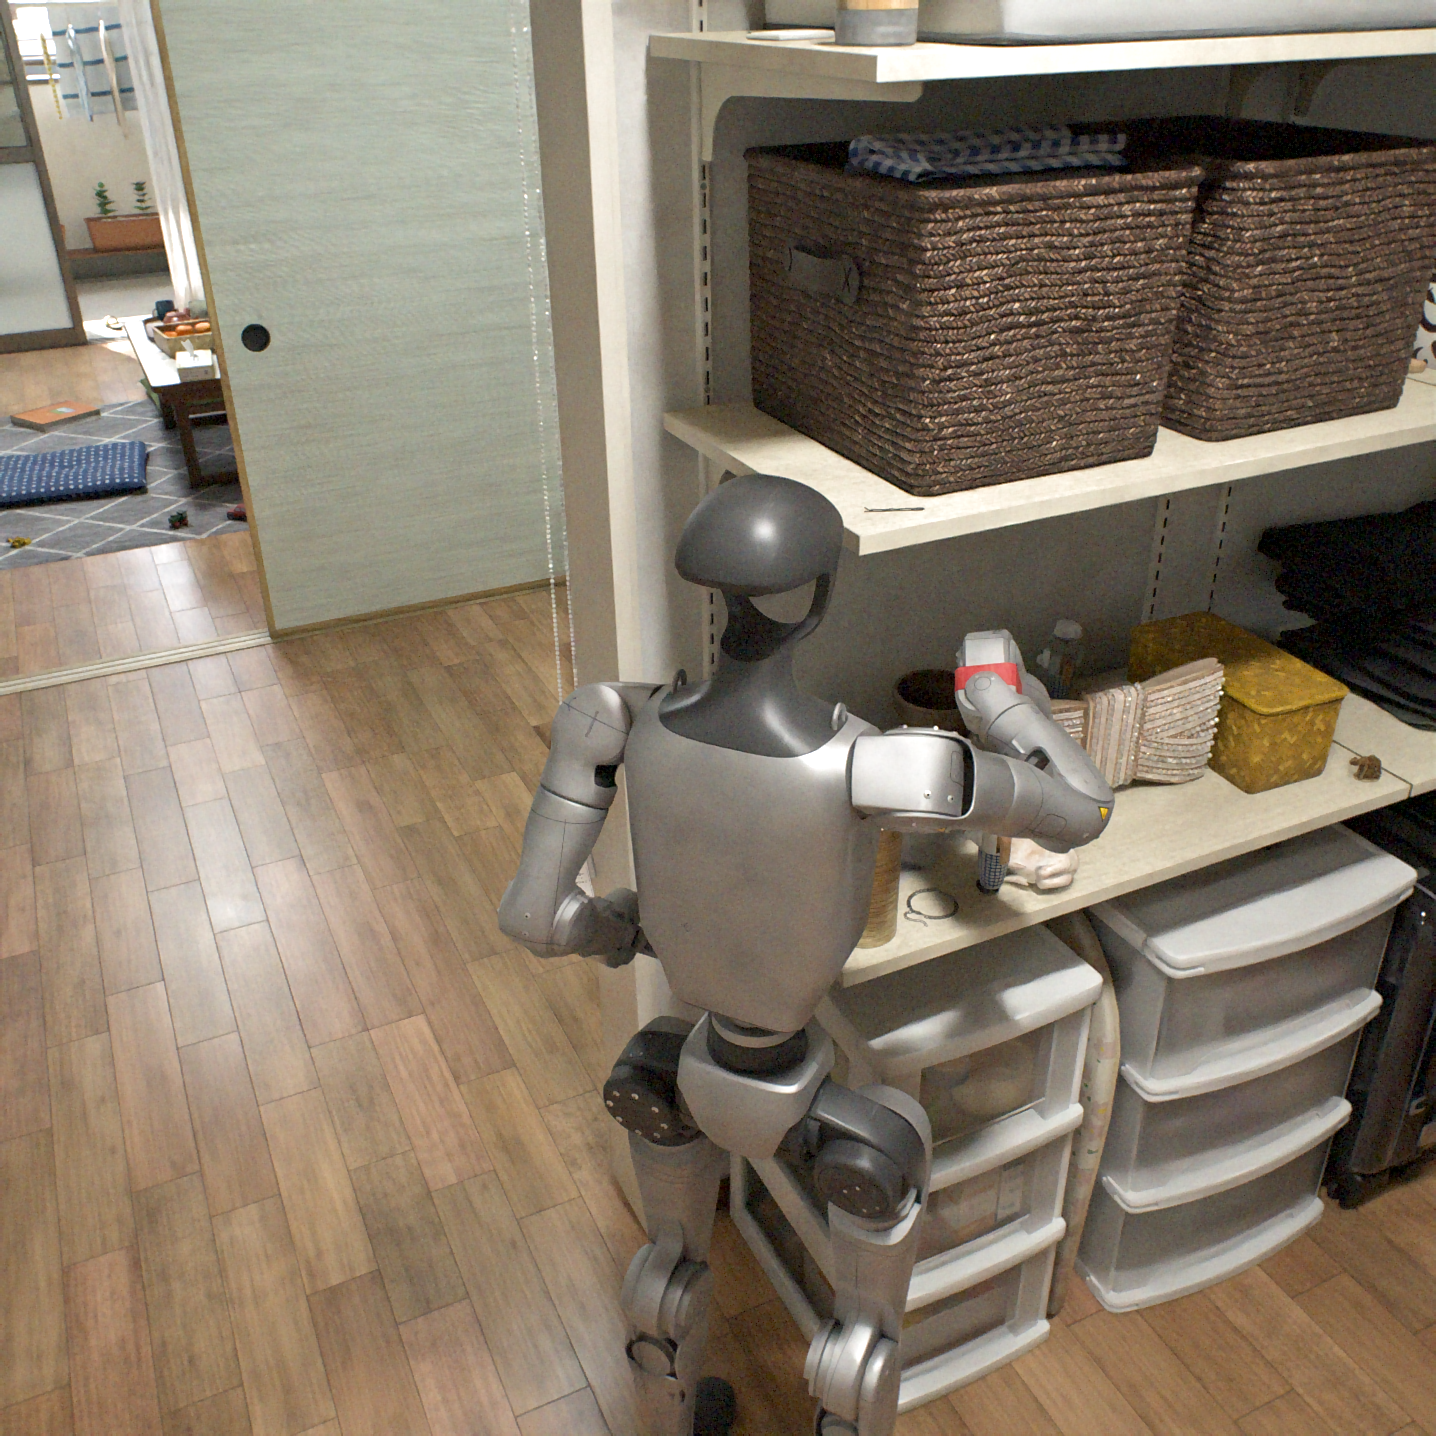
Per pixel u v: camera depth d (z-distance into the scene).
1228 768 1.675
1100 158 1.250
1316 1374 1.844
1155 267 1.217
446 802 3.138
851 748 1.091
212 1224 2.090
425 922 2.744
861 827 1.125
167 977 2.605
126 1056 2.416
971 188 1.190
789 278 1.328
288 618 3.910
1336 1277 1.979
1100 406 1.261
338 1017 2.499
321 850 2.974
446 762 3.297
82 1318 1.946
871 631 1.748
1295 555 1.890
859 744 1.091
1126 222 1.182
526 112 3.598
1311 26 1.130
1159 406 1.294
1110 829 1.596
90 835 3.037
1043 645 1.892
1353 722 1.811
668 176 1.380
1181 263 1.230
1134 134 1.568
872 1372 1.424
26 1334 1.925
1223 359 1.313
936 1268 1.731
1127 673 1.821
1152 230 1.198
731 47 1.163
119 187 8.457
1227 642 1.753
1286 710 1.600
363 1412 1.814
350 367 3.684
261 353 3.570
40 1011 2.524
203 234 3.391
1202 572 1.968
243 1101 2.316
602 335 1.407
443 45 3.443
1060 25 1.028
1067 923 1.751
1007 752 1.244
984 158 1.201
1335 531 1.956
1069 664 1.792
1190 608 1.990
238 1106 2.306
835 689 1.764
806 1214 1.789
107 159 8.366
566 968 2.613
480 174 3.615
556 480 4.086
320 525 3.834
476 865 2.916
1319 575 1.861
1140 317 1.234
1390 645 1.839
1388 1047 1.913
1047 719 1.264
